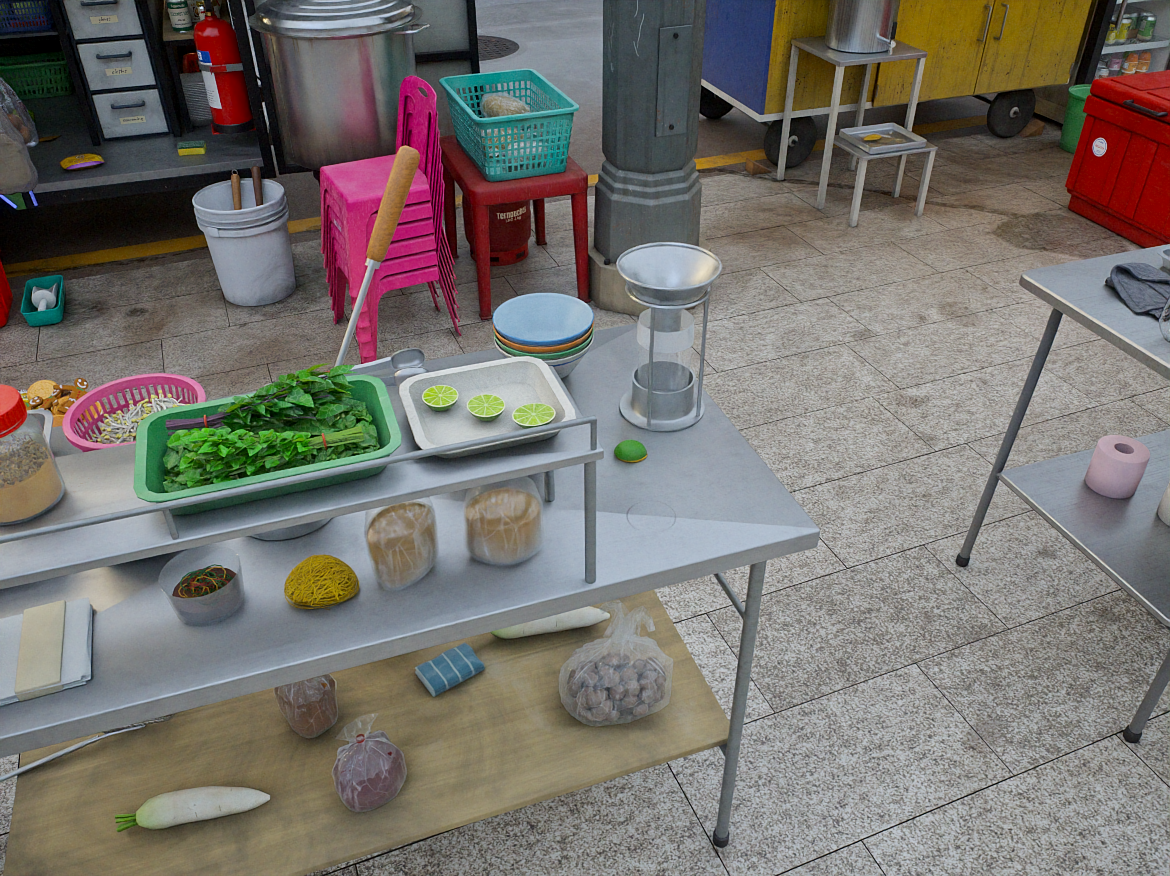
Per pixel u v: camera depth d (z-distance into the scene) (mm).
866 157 3725
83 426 1376
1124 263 1796
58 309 3256
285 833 1440
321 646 1095
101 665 1074
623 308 3302
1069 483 2062
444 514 1282
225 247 3232
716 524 1262
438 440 1065
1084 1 4359
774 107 4155
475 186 3042
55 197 3390
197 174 3506
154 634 1111
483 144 2980
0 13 3956
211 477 985
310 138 3069
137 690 1045
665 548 1225
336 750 1559
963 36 4252
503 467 1028
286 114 3081
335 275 3141
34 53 4207
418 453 977
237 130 3573
